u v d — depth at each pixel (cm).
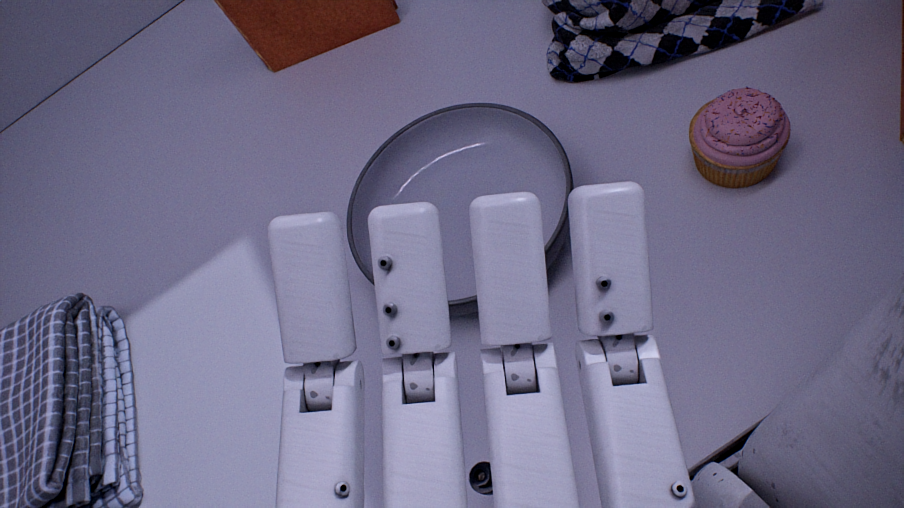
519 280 11.9
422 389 12.3
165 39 73.2
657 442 11.1
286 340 12.2
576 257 12.2
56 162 69.6
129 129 67.8
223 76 66.5
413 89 56.6
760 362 37.5
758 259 40.2
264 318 50.8
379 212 11.9
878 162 40.4
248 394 48.2
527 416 11.6
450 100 54.6
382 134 55.5
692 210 43.1
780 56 46.1
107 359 50.6
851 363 12.9
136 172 64.2
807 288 38.5
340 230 12.5
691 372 38.5
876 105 42.1
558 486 10.9
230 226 56.5
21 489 43.3
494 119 48.5
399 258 11.9
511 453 11.2
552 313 43.1
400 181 50.8
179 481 46.8
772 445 14.7
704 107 42.6
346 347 12.3
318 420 11.9
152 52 72.9
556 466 11.1
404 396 12.4
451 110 48.5
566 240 45.2
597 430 11.5
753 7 47.1
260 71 64.8
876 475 12.5
